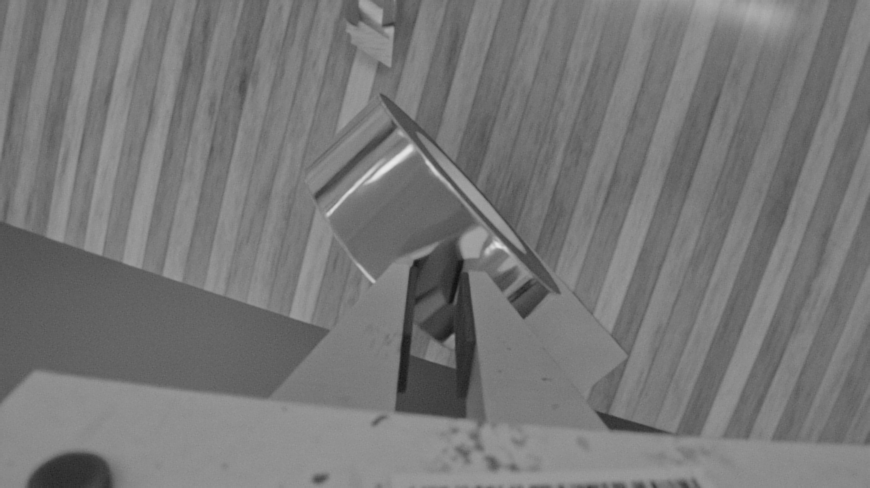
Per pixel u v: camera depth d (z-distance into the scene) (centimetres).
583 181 22.5
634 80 21.8
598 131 22.2
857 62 20.8
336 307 24.3
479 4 22.0
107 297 25.7
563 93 22.1
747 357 22.8
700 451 5.4
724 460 5.3
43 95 24.4
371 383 9.8
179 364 25.8
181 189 24.3
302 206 23.9
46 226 25.3
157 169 24.3
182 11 23.2
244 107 23.5
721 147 21.8
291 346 25.1
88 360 26.3
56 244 25.6
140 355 25.9
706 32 21.3
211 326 25.3
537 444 5.4
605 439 5.5
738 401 23.1
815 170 21.5
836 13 20.6
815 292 22.2
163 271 25.0
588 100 22.1
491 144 22.7
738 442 5.6
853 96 21.0
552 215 22.9
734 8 21.0
